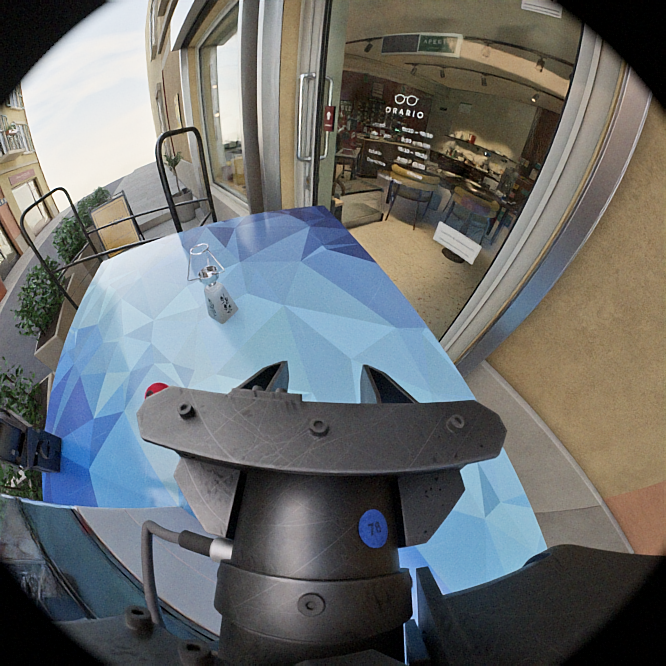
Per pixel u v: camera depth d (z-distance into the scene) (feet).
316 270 1.951
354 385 1.325
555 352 1.261
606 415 0.897
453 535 0.790
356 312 1.680
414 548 0.765
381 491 0.193
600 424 0.955
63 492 0.546
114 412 1.006
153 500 0.766
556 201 0.951
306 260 2.035
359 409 0.192
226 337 1.455
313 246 2.194
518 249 1.415
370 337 1.550
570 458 1.242
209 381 1.251
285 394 0.216
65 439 0.770
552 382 1.354
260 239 2.237
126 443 0.915
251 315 1.588
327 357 1.428
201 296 1.674
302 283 1.832
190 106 4.465
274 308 1.644
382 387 0.389
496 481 0.960
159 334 1.414
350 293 1.801
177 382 1.215
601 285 0.769
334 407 0.193
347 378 1.350
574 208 0.723
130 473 0.816
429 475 0.227
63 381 1.012
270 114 2.239
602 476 0.901
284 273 1.898
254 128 2.712
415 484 0.219
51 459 0.586
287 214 2.660
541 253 1.153
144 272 1.851
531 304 1.117
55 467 0.592
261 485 0.185
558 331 1.187
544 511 1.578
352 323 1.613
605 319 0.807
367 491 0.183
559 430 1.372
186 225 8.110
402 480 0.225
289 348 1.446
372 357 1.453
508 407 1.777
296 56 1.530
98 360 1.199
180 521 0.643
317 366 1.384
